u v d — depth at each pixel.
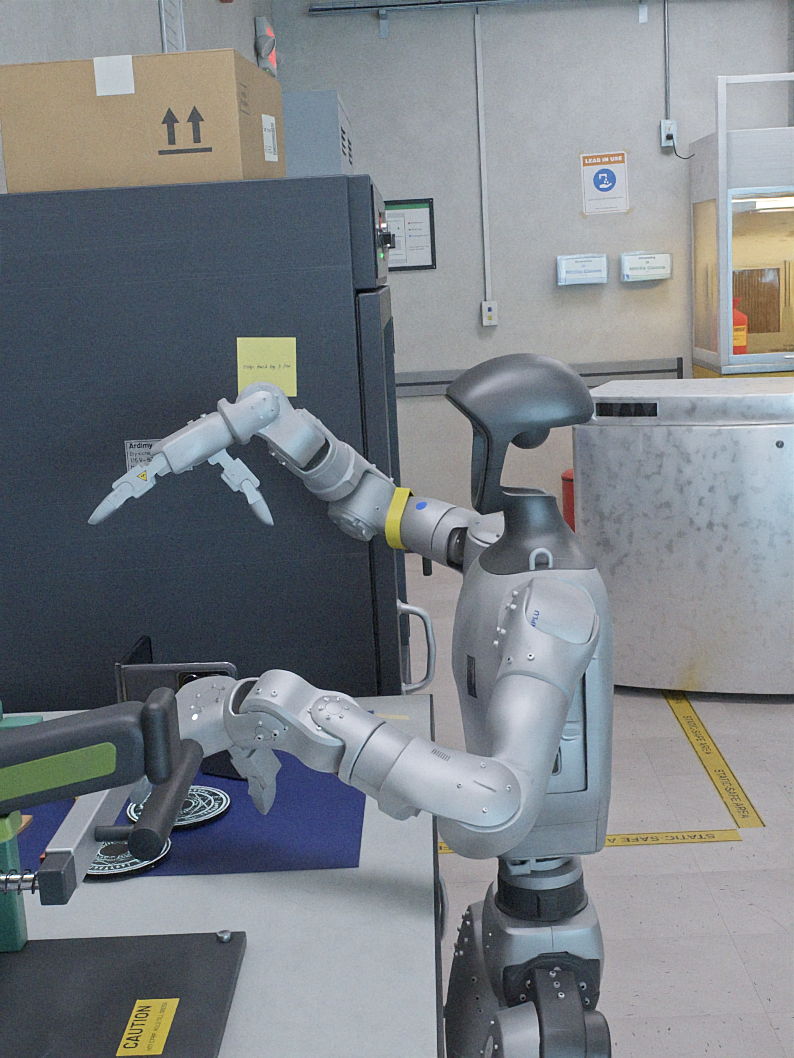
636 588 4.383
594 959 1.368
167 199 1.625
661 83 6.441
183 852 1.248
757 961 2.774
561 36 6.409
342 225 1.628
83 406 1.674
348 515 1.545
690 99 6.453
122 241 1.636
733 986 2.685
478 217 6.573
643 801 3.613
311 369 1.661
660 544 4.320
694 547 4.281
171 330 1.655
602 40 6.409
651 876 3.177
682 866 3.220
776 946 2.829
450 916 3.037
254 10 5.677
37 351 1.662
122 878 1.204
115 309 1.651
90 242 1.637
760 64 6.417
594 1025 1.304
